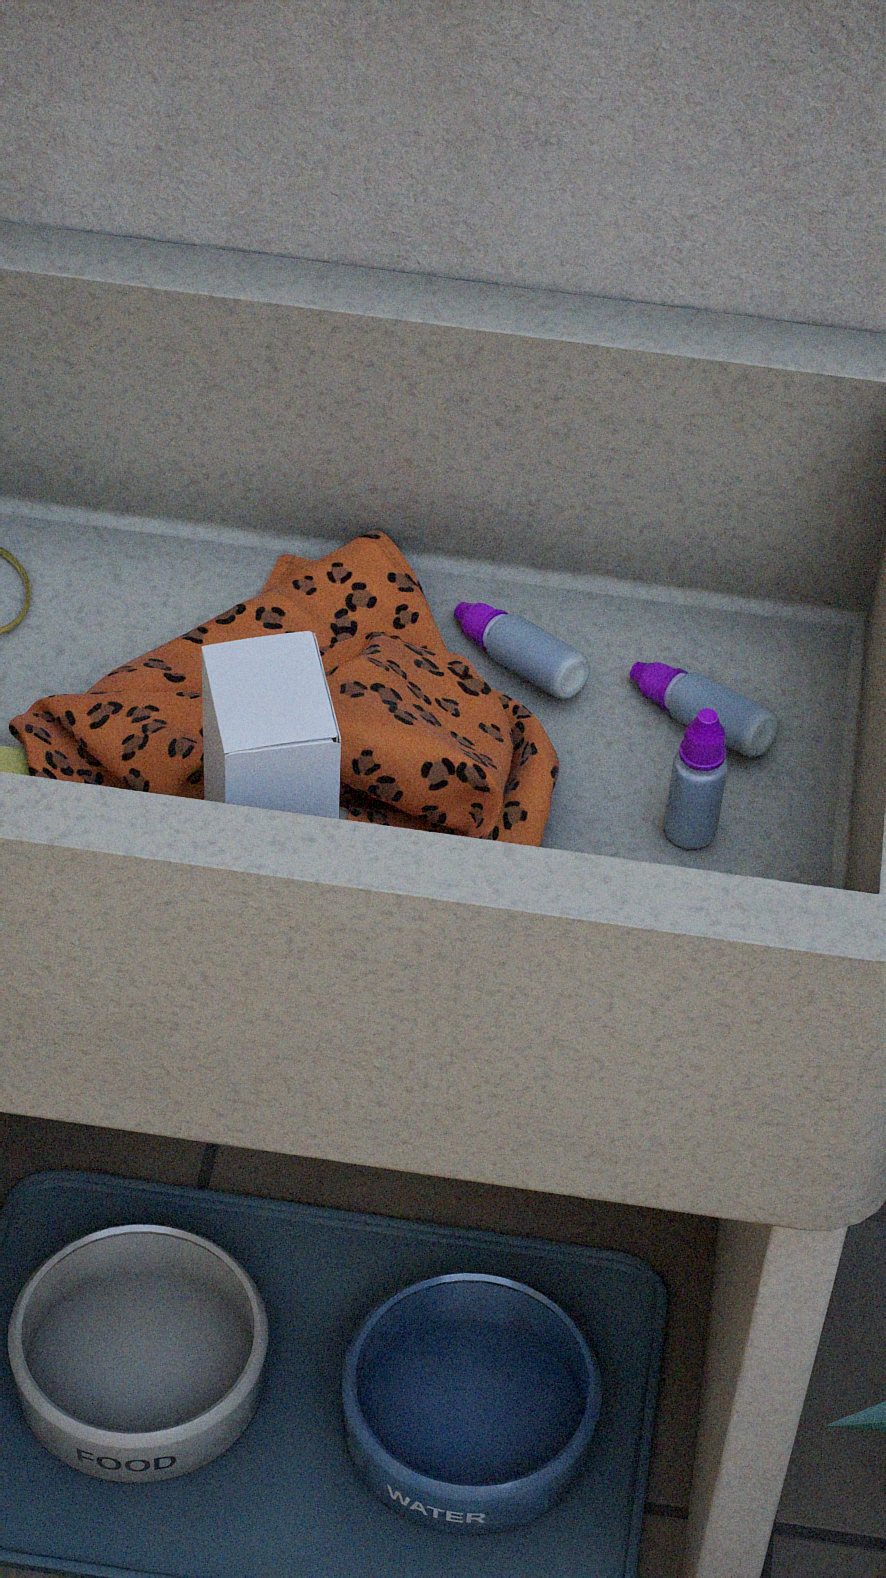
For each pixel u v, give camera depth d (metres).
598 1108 1.152
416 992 1.117
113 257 1.300
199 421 1.340
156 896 1.099
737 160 1.238
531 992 1.108
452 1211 1.746
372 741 1.206
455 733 1.245
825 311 1.287
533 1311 1.663
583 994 1.104
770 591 1.364
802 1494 1.637
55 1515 1.606
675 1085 1.135
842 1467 1.648
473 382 1.301
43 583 1.361
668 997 1.098
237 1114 1.189
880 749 1.176
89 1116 1.204
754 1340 1.306
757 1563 1.443
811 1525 1.625
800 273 1.275
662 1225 1.745
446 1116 1.170
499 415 1.313
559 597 1.369
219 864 1.082
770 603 1.368
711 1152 1.162
